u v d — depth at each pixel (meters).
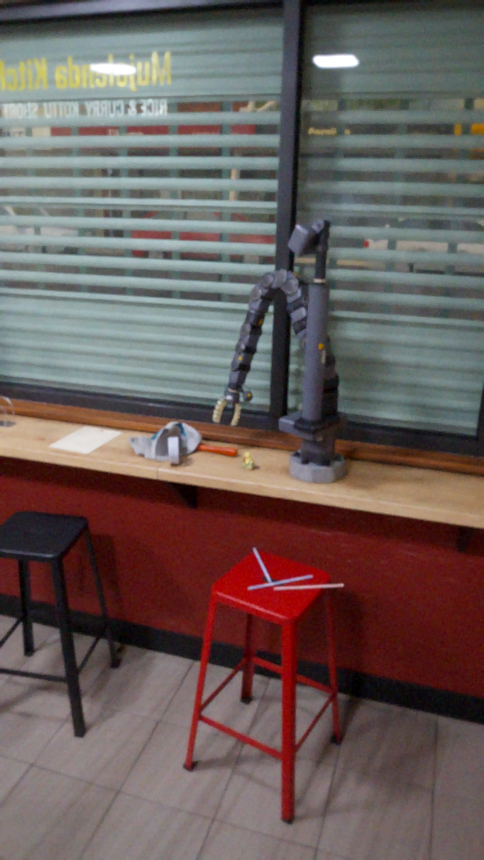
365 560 2.183
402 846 1.806
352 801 1.945
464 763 2.084
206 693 2.365
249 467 1.955
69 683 2.104
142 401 2.332
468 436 2.039
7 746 2.110
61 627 2.056
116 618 2.591
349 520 2.154
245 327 1.977
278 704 2.320
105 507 2.434
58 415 2.330
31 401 2.449
